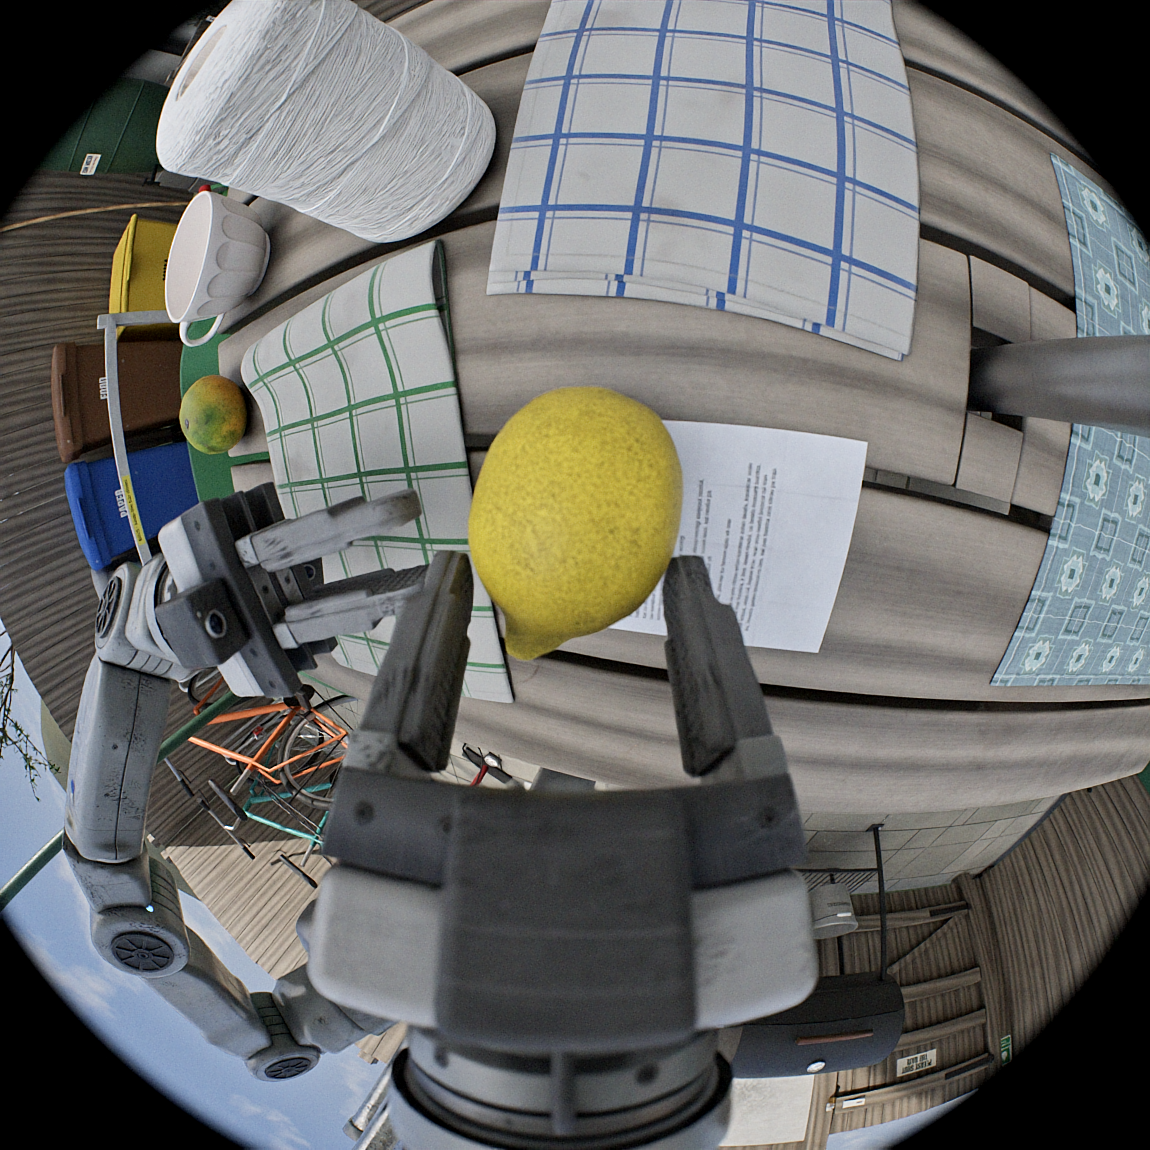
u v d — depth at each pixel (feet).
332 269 0.659
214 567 0.379
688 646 0.336
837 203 0.321
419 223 0.485
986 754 0.561
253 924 3.356
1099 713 0.348
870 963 2.779
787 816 0.185
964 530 0.456
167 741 2.431
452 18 0.250
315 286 0.666
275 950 3.090
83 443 2.208
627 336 0.547
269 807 5.786
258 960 2.781
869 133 0.227
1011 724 0.509
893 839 3.561
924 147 0.196
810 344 0.457
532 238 0.495
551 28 0.251
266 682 0.446
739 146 0.329
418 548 0.832
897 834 3.504
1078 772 0.408
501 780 5.307
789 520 0.576
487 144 0.397
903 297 0.351
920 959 2.376
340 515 0.399
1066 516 0.332
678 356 0.536
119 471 2.630
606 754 0.934
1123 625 0.274
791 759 0.762
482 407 0.673
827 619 0.613
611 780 0.975
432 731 0.303
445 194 0.440
